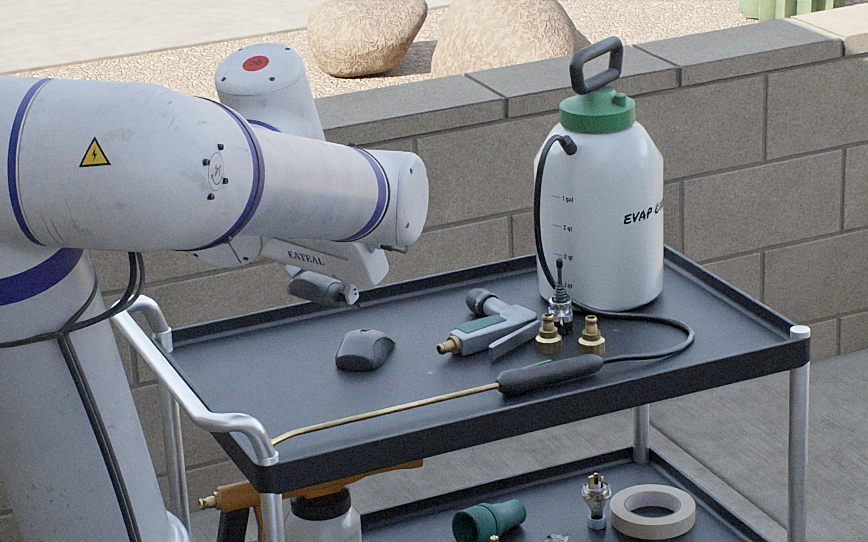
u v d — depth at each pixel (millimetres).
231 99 2199
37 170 1545
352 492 4115
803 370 2629
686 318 2742
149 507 1852
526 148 4129
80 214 1549
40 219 1563
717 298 2802
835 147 4457
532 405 2468
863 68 4413
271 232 1827
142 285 1698
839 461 4154
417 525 2954
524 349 2669
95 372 1731
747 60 4277
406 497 4085
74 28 7635
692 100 4258
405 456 2416
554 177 2710
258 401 2556
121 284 3856
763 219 4436
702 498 2979
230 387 2599
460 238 4133
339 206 1922
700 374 2559
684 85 4232
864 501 3995
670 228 4342
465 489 3009
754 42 4358
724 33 4436
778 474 4111
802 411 2650
